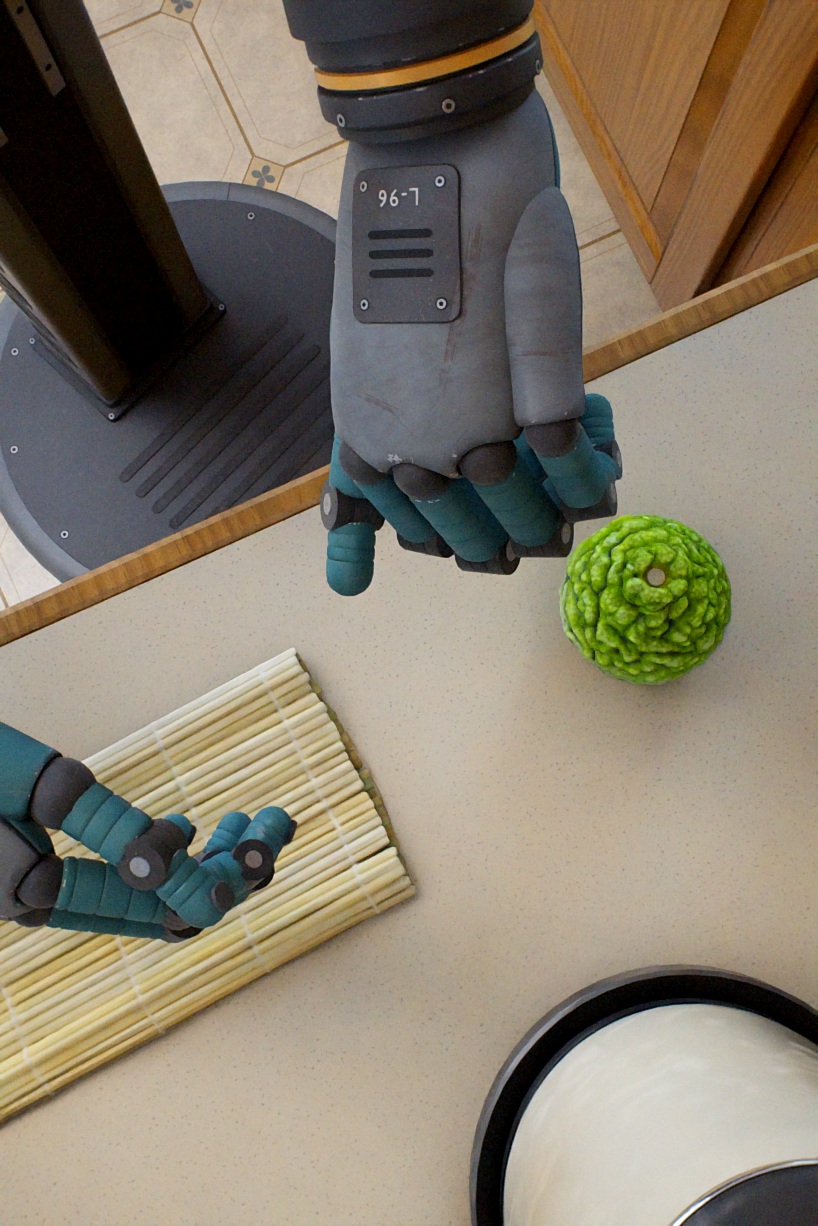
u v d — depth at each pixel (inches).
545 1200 19.20
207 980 23.38
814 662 24.40
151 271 47.16
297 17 13.94
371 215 14.97
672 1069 19.18
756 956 23.74
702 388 25.08
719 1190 15.26
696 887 23.90
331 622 24.56
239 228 54.28
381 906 23.59
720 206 47.14
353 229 15.20
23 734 17.56
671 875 23.93
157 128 64.02
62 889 17.39
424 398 15.13
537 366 14.76
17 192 37.46
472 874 23.95
